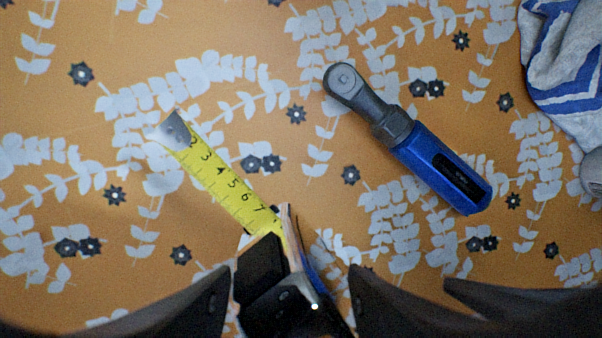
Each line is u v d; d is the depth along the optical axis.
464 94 0.344
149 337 0.064
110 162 0.300
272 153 0.322
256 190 0.324
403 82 0.333
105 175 0.301
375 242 0.351
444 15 0.330
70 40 0.283
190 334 0.087
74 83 0.287
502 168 0.363
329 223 0.340
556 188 0.377
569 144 0.372
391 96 0.333
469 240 0.368
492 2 0.336
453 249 0.366
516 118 0.357
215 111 0.309
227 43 0.302
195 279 0.326
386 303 0.089
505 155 0.361
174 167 0.309
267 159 0.322
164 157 0.307
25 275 0.302
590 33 0.294
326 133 0.327
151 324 0.067
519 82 0.352
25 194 0.293
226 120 0.311
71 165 0.296
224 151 0.315
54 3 0.277
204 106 0.306
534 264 0.385
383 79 0.329
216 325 0.114
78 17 0.281
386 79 0.330
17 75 0.280
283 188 0.328
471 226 0.366
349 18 0.316
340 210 0.340
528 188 0.371
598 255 0.398
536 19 0.336
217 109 0.309
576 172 0.378
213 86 0.305
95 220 0.305
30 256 0.300
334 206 0.339
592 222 0.390
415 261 0.361
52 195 0.296
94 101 0.292
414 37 0.328
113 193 0.304
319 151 0.329
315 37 0.314
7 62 0.278
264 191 0.325
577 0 0.310
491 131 0.355
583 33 0.299
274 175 0.325
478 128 0.352
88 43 0.285
